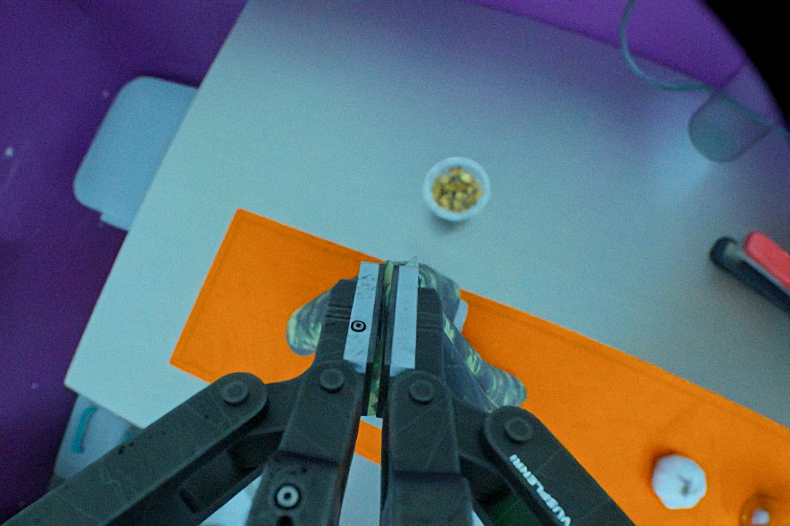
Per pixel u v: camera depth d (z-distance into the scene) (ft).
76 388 1.663
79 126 3.221
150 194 1.708
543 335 1.423
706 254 1.369
